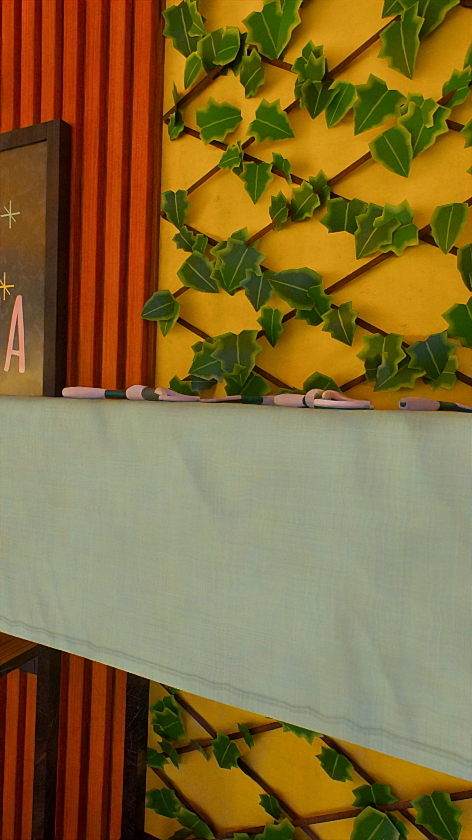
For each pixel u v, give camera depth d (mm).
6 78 1172
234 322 969
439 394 815
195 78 964
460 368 801
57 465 359
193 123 1002
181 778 1030
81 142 1104
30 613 372
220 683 305
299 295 877
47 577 365
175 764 1004
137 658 332
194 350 978
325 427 278
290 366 921
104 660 344
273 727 925
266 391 928
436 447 252
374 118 816
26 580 373
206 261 961
